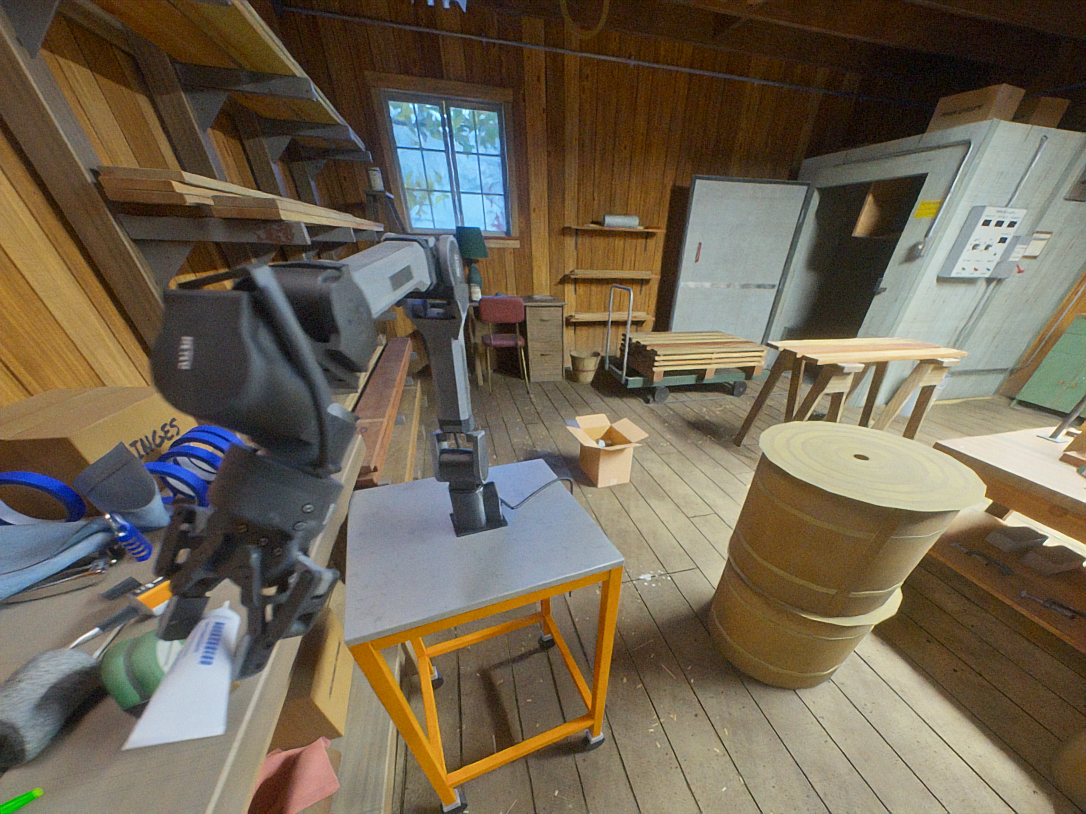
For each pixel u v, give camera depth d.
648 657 1.432
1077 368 3.441
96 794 0.327
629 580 1.757
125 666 0.354
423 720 1.223
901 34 3.153
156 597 0.466
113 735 0.365
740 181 3.691
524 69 3.156
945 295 3.292
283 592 0.301
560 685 1.331
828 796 1.083
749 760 1.154
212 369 0.207
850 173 3.465
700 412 3.555
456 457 0.635
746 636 1.306
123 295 0.984
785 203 3.864
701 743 1.190
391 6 2.795
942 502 0.862
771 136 3.883
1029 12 2.824
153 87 1.231
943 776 1.133
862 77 3.796
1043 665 1.450
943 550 1.702
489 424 3.192
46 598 0.497
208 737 0.366
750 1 2.044
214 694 0.249
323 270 0.268
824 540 0.973
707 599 1.676
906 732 1.234
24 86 0.768
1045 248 3.278
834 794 1.088
